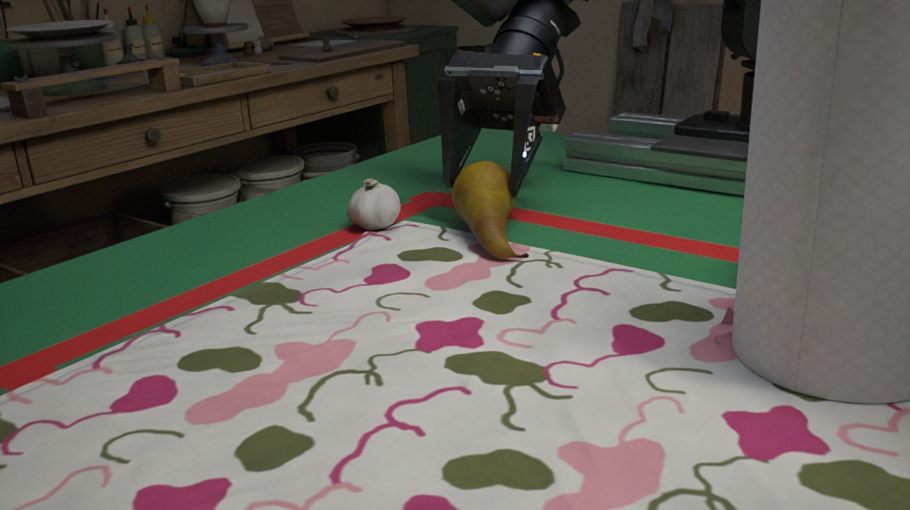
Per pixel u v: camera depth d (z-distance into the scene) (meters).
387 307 0.614
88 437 0.465
